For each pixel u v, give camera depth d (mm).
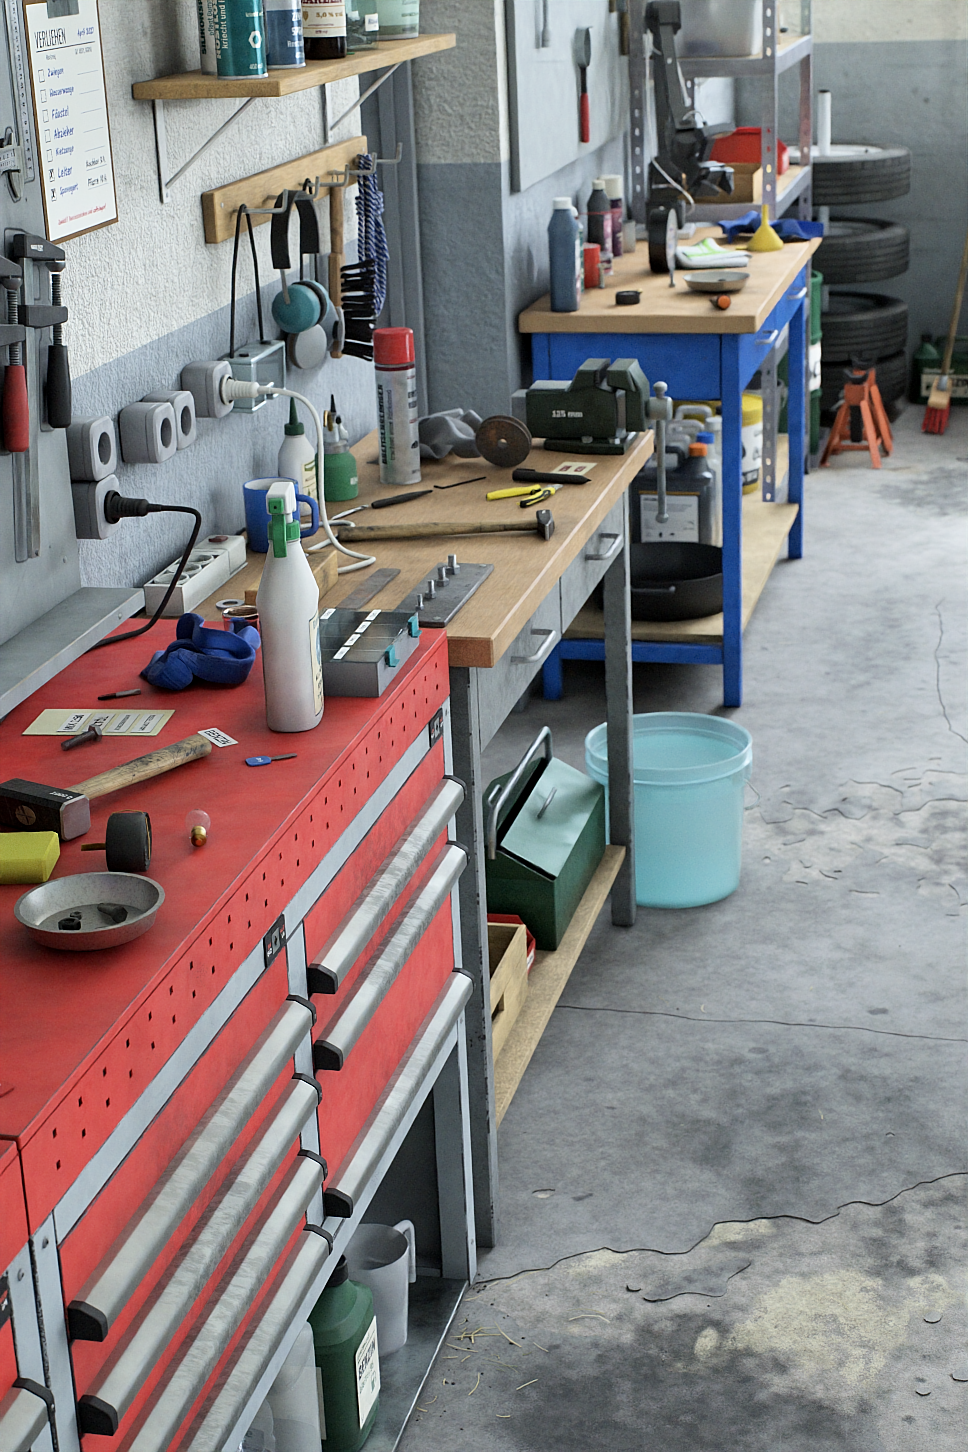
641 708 5359
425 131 4968
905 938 4149
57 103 2767
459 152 4966
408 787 2750
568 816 3951
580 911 3924
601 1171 3438
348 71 3230
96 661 2822
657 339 5100
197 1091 2102
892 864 4461
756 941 4161
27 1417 1717
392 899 2604
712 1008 3921
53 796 2283
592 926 4248
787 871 4453
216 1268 2171
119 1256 1906
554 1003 3633
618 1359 2999
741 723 5238
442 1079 3065
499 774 4995
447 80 4921
